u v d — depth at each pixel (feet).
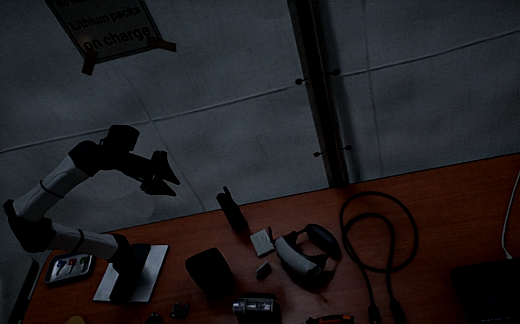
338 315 3.750
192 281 4.469
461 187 4.372
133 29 3.460
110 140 3.760
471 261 3.859
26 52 3.648
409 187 4.528
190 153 4.495
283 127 4.275
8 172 4.643
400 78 3.902
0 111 4.071
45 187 3.638
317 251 4.307
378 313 3.682
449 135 4.412
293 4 3.377
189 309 4.267
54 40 3.569
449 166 4.575
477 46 3.706
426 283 3.827
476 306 3.579
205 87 3.901
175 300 4.377
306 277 4.024
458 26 3.566
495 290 3.584
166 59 3.686
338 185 4.760
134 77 3.816
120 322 4.388
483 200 4.218
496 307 3.540
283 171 4.737
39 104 4.022
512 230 3.955
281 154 4.546
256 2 3.359
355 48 3.662
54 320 4.628
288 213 4.714
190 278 4.500
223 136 4.336
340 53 3.695
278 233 4.574
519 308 3.530
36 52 3.647
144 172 3.901
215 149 4.462
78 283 4.864
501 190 4.242
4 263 5.382
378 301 3.827
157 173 3.819
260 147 4.465
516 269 3.695
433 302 3.710
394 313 3.666
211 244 4.716
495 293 3.524
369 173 4.790
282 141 4.411
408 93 4.019
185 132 4.283
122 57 3.637
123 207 5.112
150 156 4.514
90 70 3.718
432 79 3.910
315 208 4.663
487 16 3.521
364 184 4.704
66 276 4.957
